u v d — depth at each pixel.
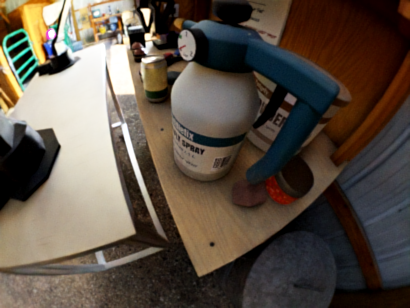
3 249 0.110
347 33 0.206
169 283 0.751
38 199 0.198
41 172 0.223
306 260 0.362
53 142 0.271
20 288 0.389
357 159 0.411
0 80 1.236
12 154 0.163
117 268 0.766
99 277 0.700
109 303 0.599
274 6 0.368
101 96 0.392
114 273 0.741
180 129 0.196
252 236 0.222
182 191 0.265
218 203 0.255
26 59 2.713
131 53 0.668
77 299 0.551
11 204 0.173
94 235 0.186
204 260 0.197
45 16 1.891
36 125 0.312
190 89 0.157
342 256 0.470
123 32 4.287
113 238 0.188
